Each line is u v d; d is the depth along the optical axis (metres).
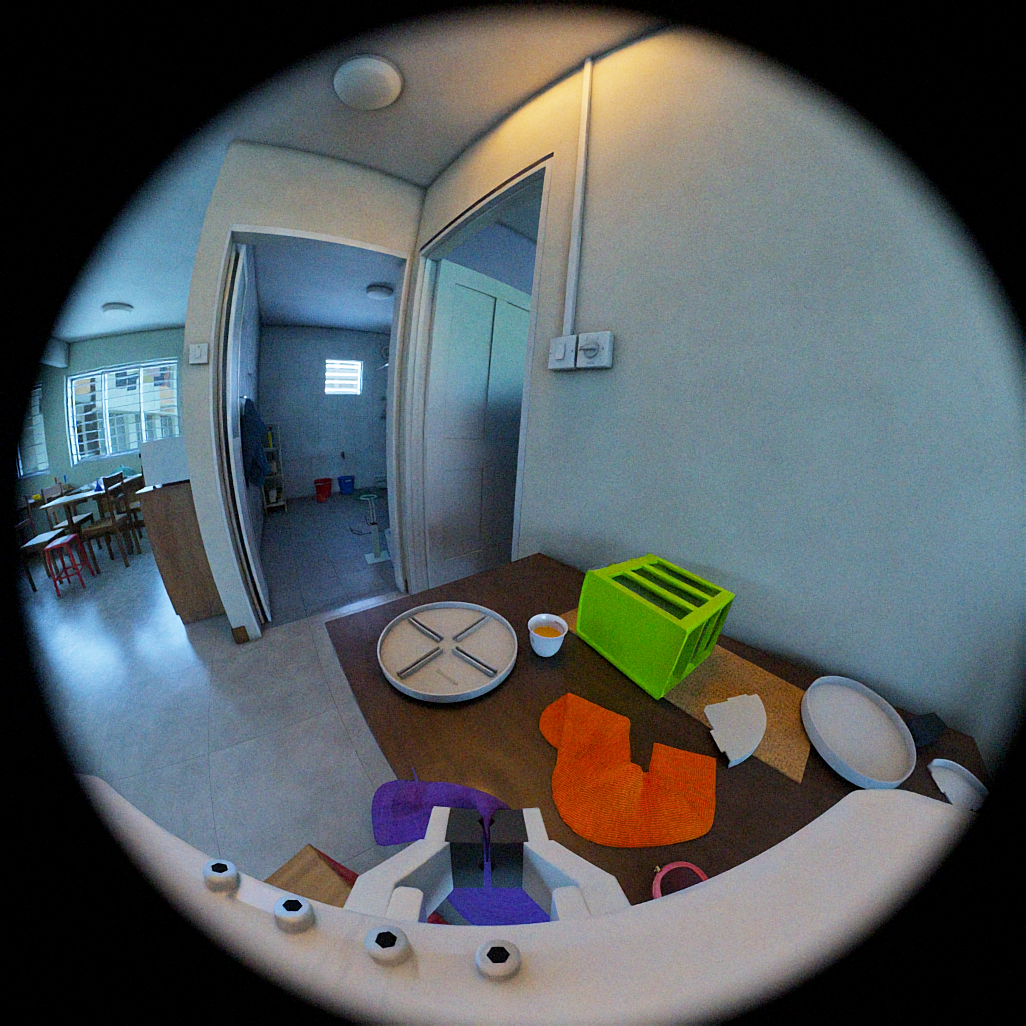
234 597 1.066
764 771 0.252
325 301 2.415
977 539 0.179
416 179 0.951
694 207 0.385
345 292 2.302
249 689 0.886
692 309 0.474
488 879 0.071
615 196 0.485
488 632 0.504
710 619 0.420
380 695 0.352
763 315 0.385
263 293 1.826
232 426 1.035
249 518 1.409
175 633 0.962
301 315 2.641
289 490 3.638
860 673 0.349
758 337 0.406
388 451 1.612
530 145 0.572
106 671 0.504
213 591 1.191
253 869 0.301
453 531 1.872
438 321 1.343
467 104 0.500
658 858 0.178
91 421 1.135
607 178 0.476
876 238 0.180
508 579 0.716
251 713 0.788
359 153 0.662
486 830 0.054
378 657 0.391
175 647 0.884
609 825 0.214
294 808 0.536
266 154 0.416
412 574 1.760
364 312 2.955
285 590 1.644
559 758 0.295
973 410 0.156
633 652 0.427
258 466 1.863
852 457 0.340
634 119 0.349
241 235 0.591
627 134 0.383
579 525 0.793
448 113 0.537
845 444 0.345
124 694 0.495
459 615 0.540
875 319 0.245
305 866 0.116
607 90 0.332
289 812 0.516
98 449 1.307
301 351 3.135
